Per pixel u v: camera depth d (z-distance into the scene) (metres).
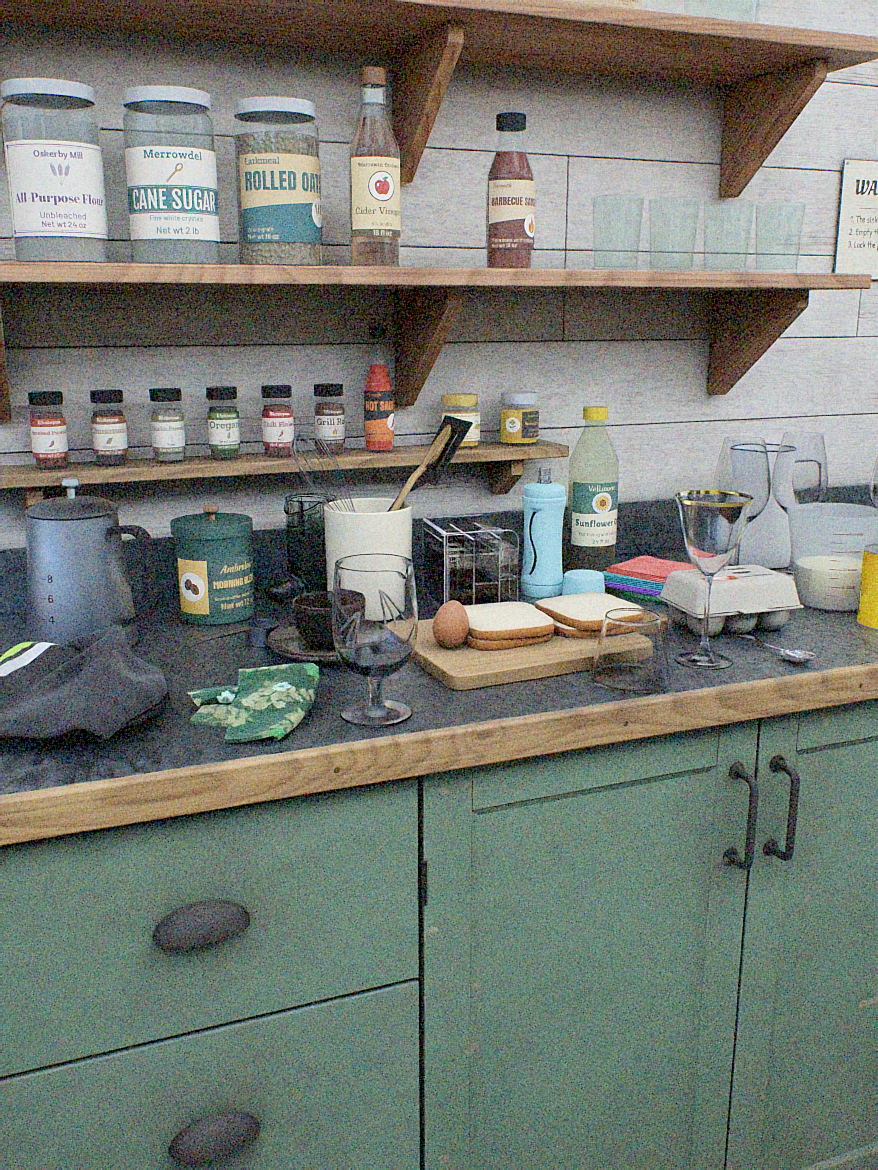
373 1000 1.131
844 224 1.862
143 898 1.008
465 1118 1.213
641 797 1.208
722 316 1.780
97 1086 1.035
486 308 1.660
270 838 1.043
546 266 1.682
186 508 1.559
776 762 1.260
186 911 1.018
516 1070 1.231
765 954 1.332
